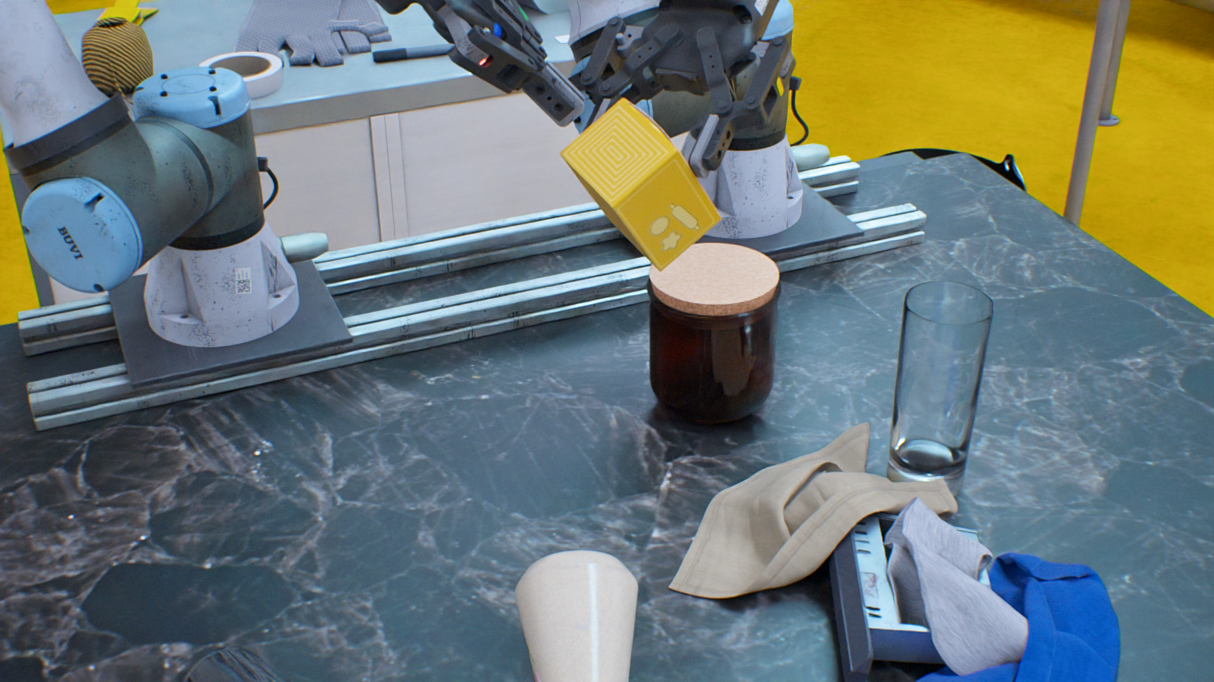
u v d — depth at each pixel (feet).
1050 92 13.020
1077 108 12.707
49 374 4.057
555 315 4.267
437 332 4.155
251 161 3.853
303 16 6.552
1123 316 4.279
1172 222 10.851
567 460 3.700
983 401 3.908
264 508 3.541
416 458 3.711
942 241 4.685
